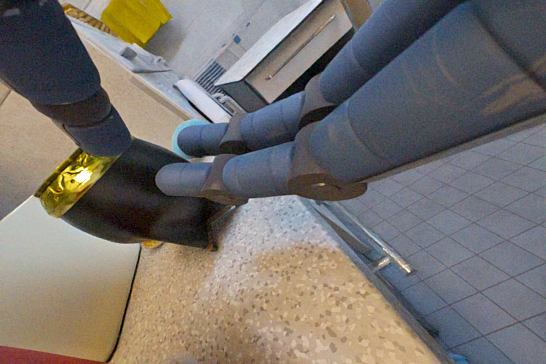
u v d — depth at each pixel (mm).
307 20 672
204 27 1658
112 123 68
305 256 116
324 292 98
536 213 688
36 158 408
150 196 121
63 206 111
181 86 572
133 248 257
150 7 1388
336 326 87
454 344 629
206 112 533
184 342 132
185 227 154
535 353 539
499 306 620
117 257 234
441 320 675
